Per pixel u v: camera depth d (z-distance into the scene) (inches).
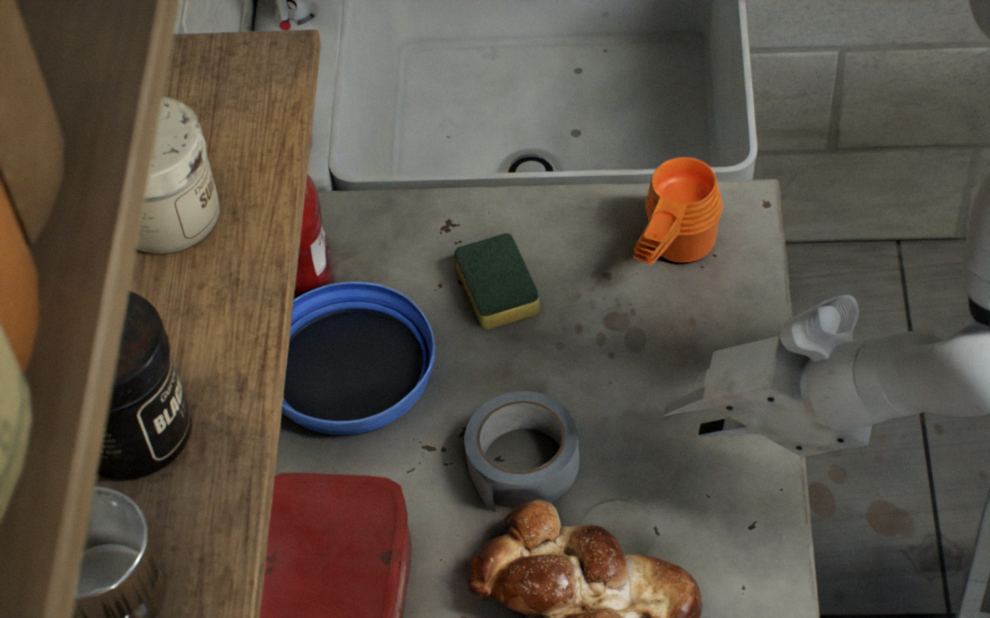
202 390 54.40
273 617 68.60
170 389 51.36
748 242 81.62
